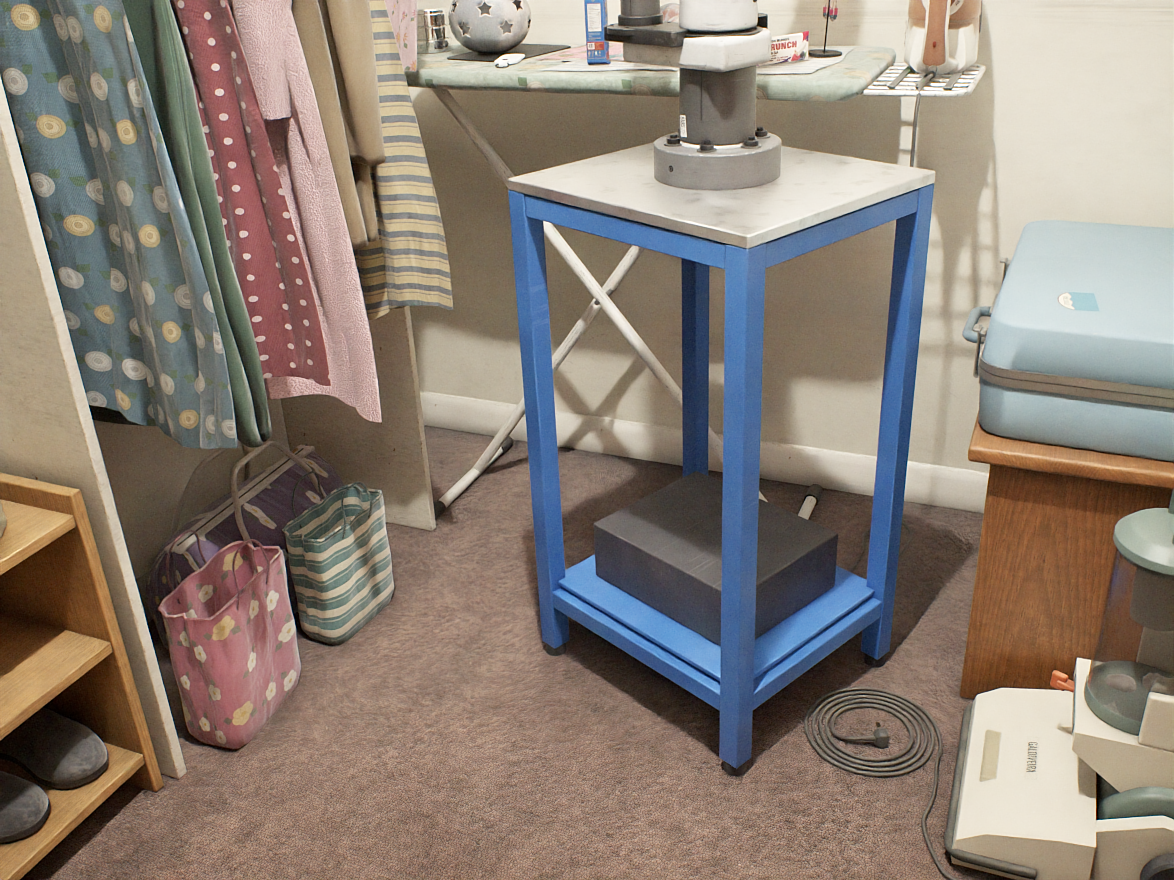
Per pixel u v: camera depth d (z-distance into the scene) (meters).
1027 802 1.437
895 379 1.594
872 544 1.731
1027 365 1.492
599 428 2.520
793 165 1.536
